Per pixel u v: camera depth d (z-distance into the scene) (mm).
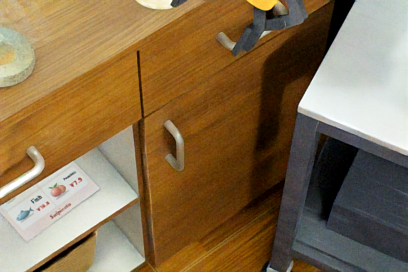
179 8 1207
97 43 1176
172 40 1251
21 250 1523
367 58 1351
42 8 1205
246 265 1885
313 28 1502
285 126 1722
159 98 1342
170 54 1274
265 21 974
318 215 1701
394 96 1316
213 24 1290
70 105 1205
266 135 1695
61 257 1653
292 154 1417
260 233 1923
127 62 1219
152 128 1394
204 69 1366
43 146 1235
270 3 953
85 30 1186
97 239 1826
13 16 1197
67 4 1209
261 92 1549
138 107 1322
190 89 1385
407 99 1314
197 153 1560
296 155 1414
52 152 1260
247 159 1718
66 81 1144
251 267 1883
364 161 1645
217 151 1606
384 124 1291
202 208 1749
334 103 1309
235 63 1415
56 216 1553
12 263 1511
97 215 1558
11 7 1205
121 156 1530
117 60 1179
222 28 1314
